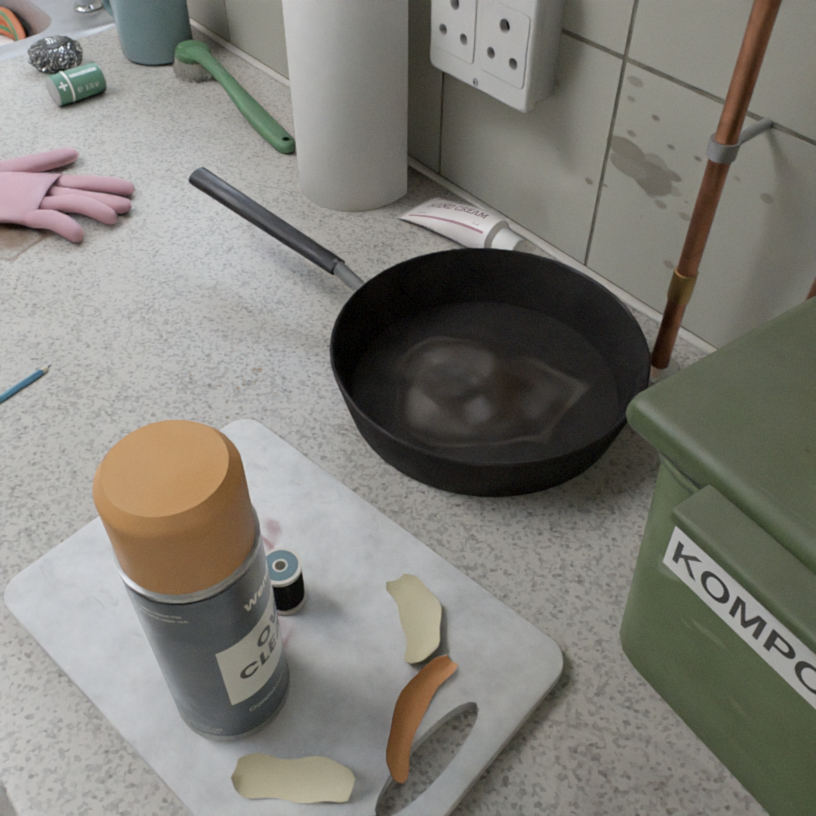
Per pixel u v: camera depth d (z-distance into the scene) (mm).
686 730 499
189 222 841
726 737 465
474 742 482
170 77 1048
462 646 523
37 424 658
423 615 534
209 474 355
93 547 569
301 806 458
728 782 479
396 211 857
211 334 730
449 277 740
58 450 641
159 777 472
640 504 611
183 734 484
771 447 368
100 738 493
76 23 1146
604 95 678
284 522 584
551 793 475
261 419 664
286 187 885
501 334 727
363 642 524
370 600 544
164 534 341
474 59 721
